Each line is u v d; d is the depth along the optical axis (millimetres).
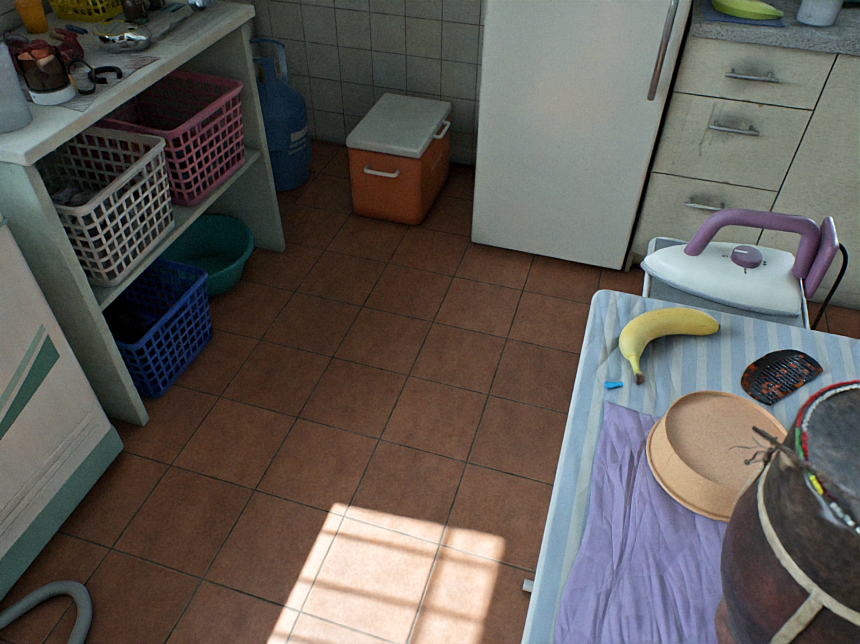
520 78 1976
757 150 1940
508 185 2229
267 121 2516
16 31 1708
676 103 1921
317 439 1825
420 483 1725
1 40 1658
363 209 2600
